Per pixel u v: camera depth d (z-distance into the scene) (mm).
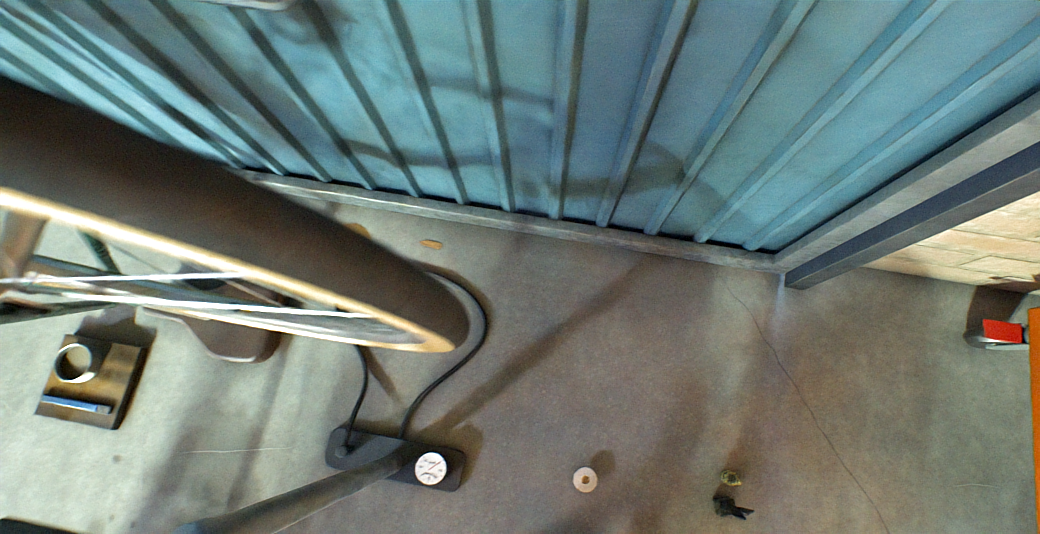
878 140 554
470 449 912
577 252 993
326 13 517
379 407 934
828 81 482
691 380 929
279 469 913
